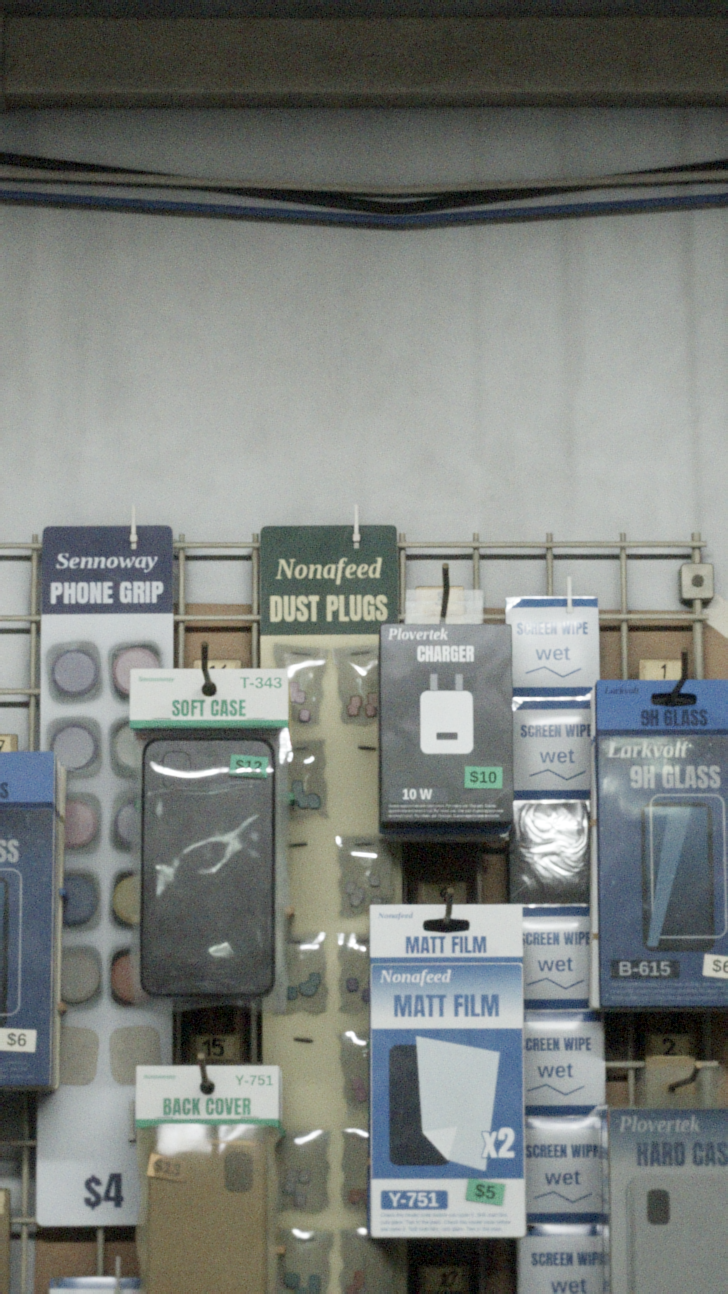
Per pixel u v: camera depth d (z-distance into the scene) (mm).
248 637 1868
